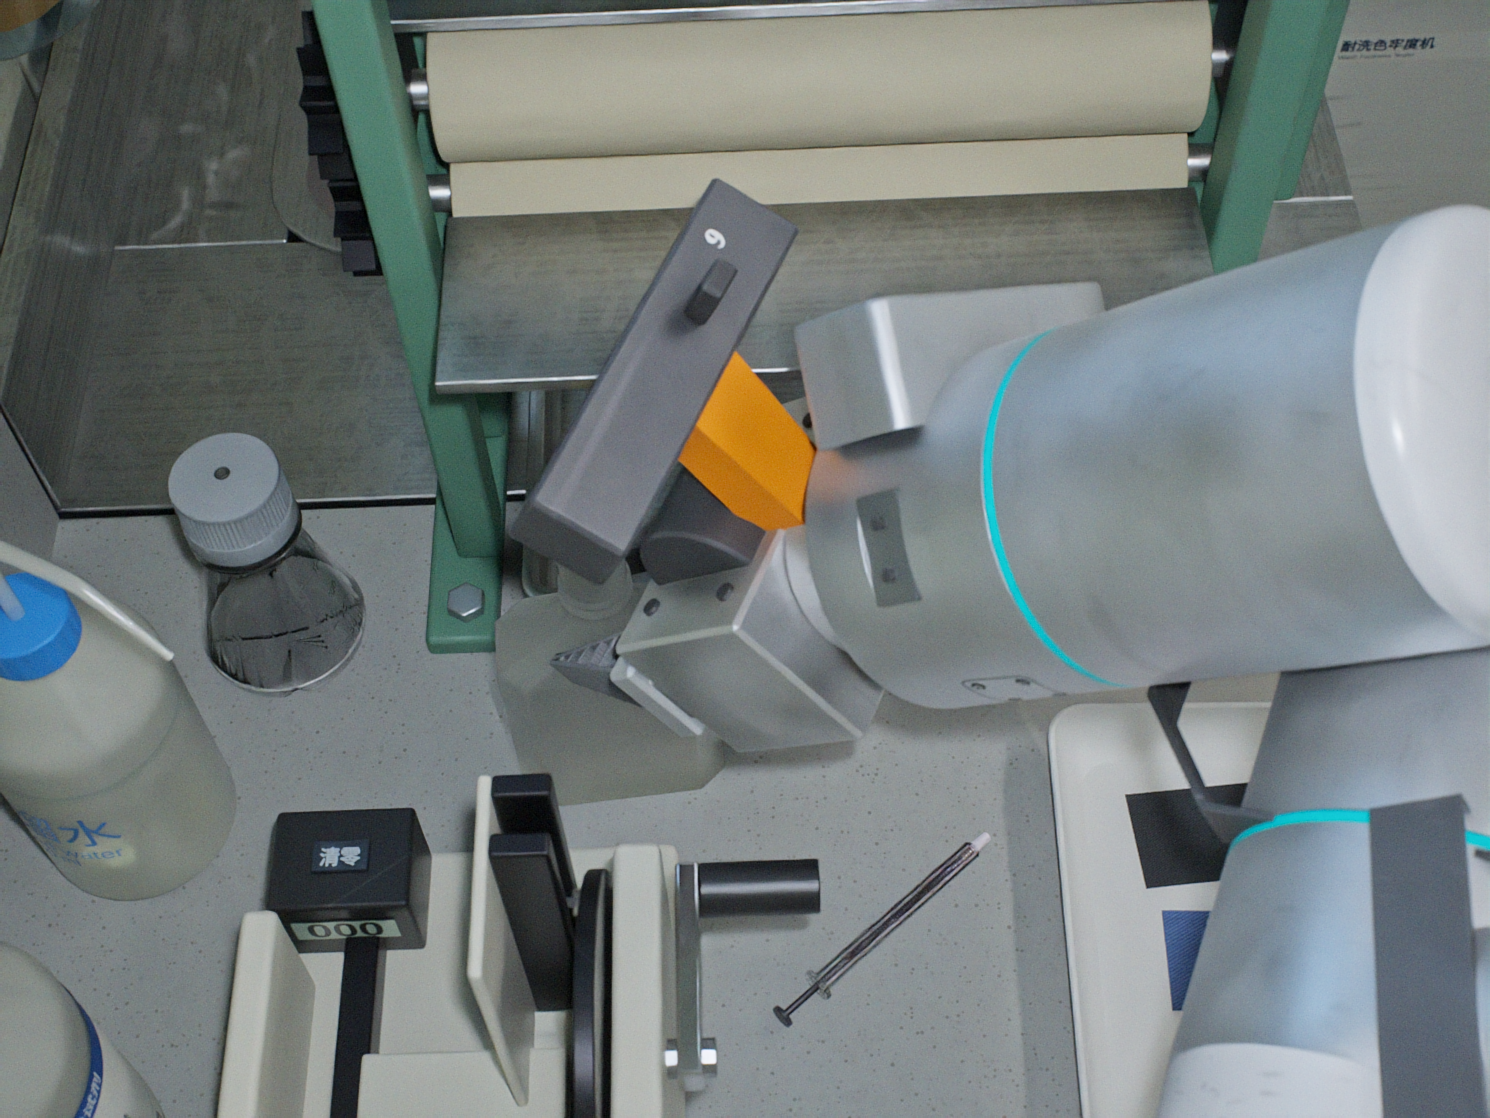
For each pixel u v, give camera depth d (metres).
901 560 0.515
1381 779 0.459
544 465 0.844
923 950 0.741
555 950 0.622
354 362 0.910
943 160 0.686
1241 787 0.769
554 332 0.649
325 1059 0.677
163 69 1.025
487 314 0.655
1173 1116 0.449
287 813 0.686
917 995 0.731
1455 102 1.858
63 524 0.863
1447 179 1.944
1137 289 0.652
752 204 0.575
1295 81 0.620
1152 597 0.460
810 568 0.542
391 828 0.681
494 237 0.674
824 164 0.687
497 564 0.831
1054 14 0.647
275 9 1.049
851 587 0.530
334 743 0.798
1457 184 1.950
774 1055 0.720
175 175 0.981
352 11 0.586
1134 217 0.671
